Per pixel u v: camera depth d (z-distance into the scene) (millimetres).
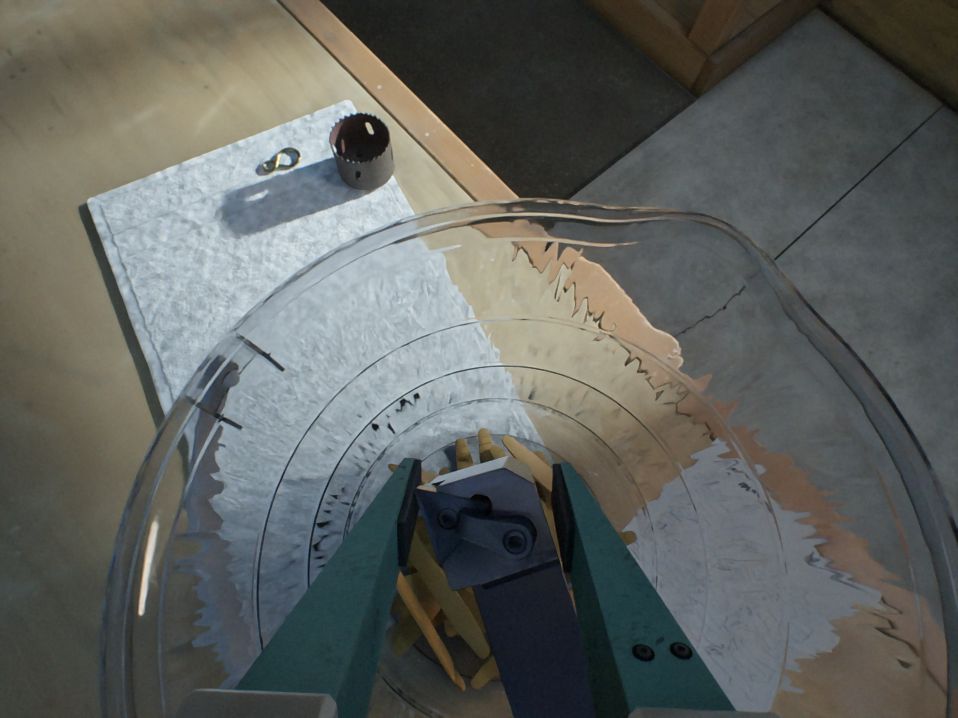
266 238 520
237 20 603
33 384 475
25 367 479
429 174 553
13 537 438
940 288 1608
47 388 475
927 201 1697
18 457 456
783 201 1677
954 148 1761
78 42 586
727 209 1661
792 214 1664
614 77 1784
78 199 530
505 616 147
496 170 1661
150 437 465
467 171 556
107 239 514
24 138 548
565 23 1844
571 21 1848
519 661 147
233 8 608
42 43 584
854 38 1885
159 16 601
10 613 422
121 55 583
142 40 590
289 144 552
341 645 91
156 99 568
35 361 481
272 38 597
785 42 1868
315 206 533
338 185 540
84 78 572
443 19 1829
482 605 147
